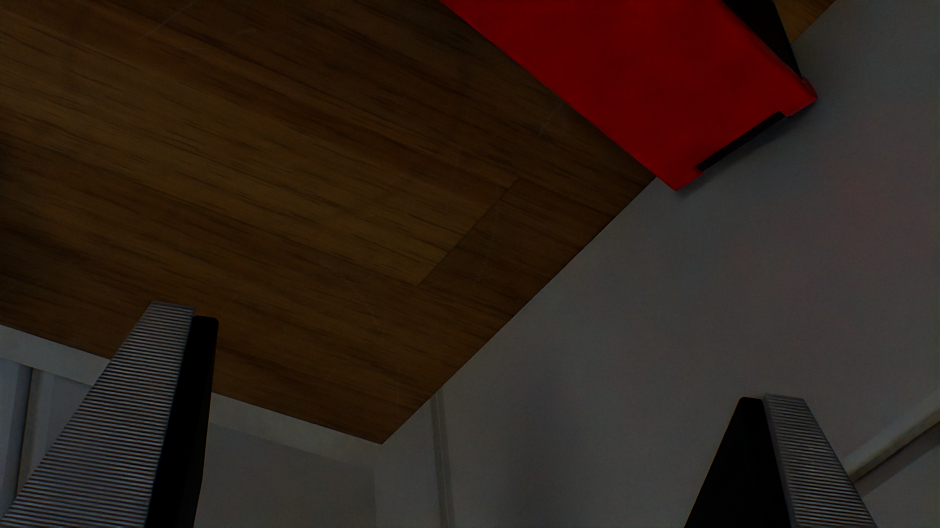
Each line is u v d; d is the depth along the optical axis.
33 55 0.258
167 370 0.101
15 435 0.306
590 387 0.292
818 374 0.236
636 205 0.299
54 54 0.258
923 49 0.239
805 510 0.102
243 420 0.344
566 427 0.294
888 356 0.224
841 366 0.232
